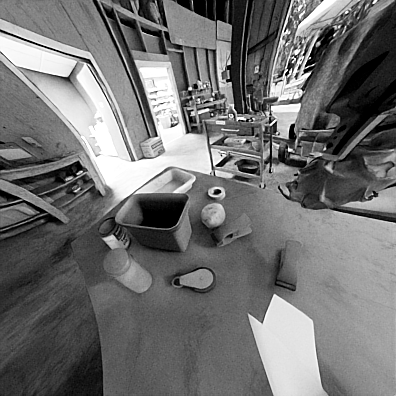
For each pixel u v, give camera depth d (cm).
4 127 186.1
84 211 231.8
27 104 191.7
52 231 204.7
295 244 33.3
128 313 32.2
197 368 24.1
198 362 24.5
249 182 203.2
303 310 26.8
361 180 14.1
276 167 222.1
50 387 88.4
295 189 18.1
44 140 203.9
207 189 66.6
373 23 164.0
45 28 196.3
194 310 30.8
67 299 119.2
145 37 275.8
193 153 310.7
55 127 207.6
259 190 59.8
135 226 37.0
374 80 11.0
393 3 160.1
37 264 158.8
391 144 14.3
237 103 273.9
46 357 97.3
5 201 175.8
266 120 152.4
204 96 444.4
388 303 27.4
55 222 223.7
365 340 24.7
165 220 50.4
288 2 436.4
